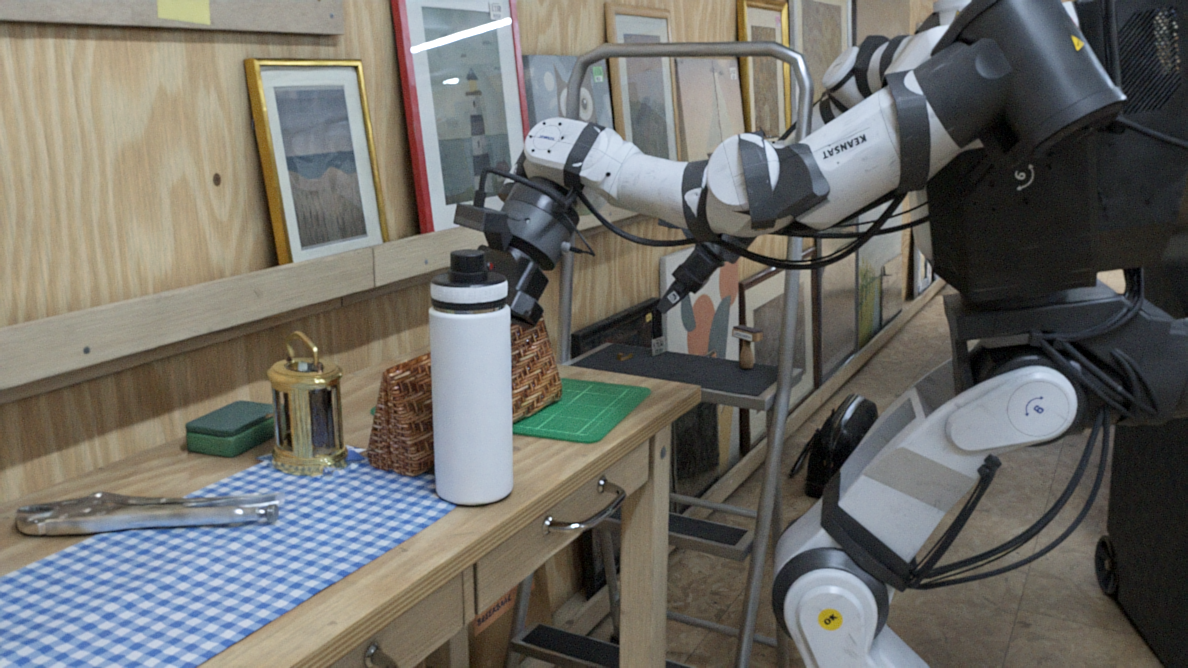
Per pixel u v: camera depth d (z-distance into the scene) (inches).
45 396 44.43
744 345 71.81
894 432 52.34
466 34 66.88
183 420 51.14
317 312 57.41
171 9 46.89
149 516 36.81
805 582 49.63
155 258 48.58
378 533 36.81
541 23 76.02
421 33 62.71
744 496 118.88
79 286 45.25
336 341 60.36
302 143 54.90
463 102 66.65
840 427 117.30
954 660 85.85
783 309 66.34
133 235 47.38
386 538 36.42
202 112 49.99
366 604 31.99
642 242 45.49
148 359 47.85
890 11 165.70
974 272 44.31
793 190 39.98
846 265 159.48
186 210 49.83
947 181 43.47
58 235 44.10
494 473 38.91
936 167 43.39
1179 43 40.73
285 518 37.85
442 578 34.87
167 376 49.98
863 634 49.39
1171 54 40.88
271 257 55.07
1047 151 36.97
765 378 70.25
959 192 43.19
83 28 44.01
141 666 28.57
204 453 44.41
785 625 51.30
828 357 153.43
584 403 50.84
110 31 45.14
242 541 35.98
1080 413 46.09
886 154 38.72
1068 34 35.88
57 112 43.41
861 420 121.96
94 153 45.15
